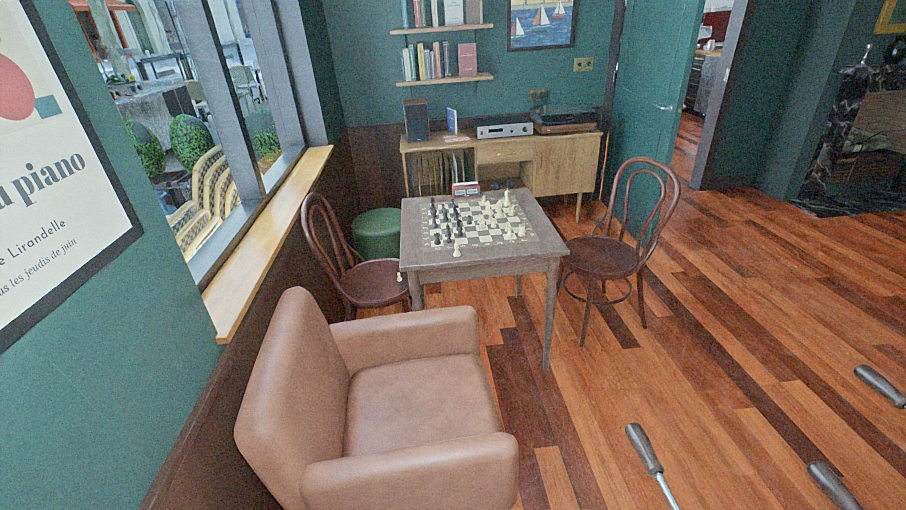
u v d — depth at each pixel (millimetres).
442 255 1763
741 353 2157
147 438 823
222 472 1058
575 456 1725
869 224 3210
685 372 2071
